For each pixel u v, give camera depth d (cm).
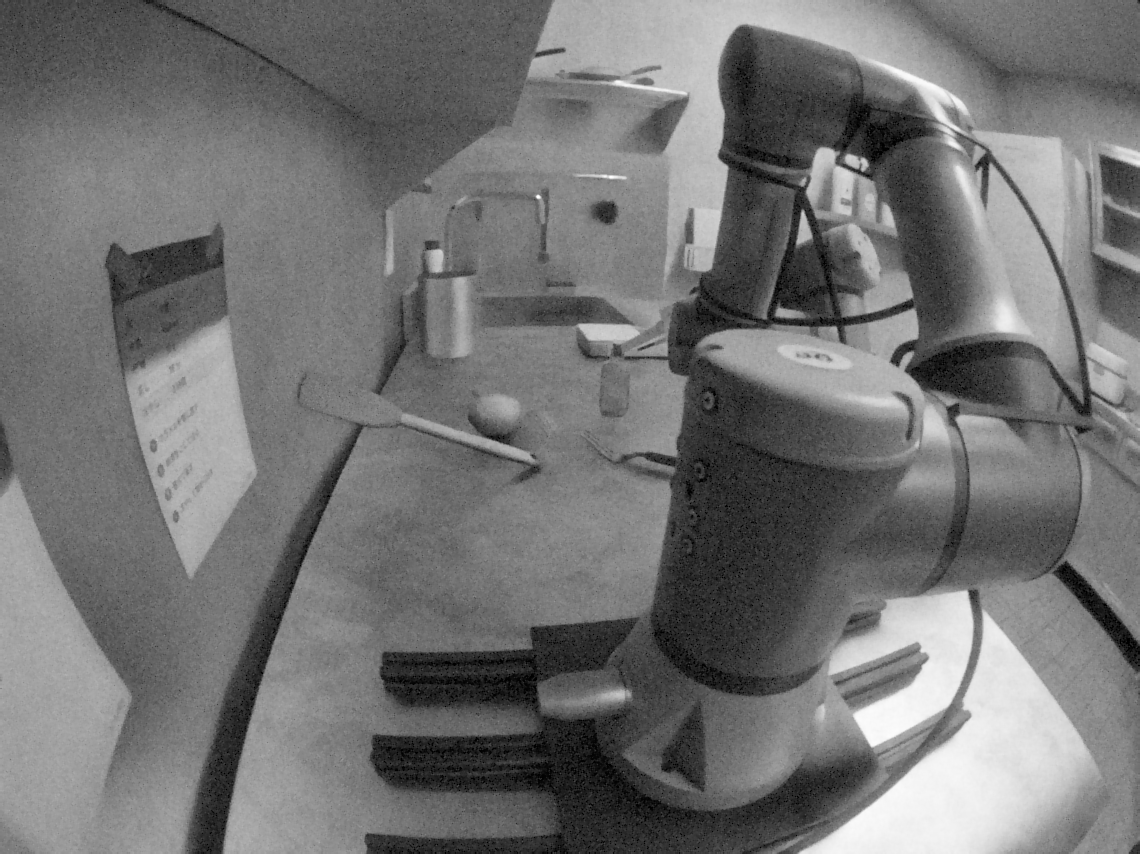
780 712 17.7
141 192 16.4
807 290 39.5
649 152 149.7
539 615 36.1
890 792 19.4
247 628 29.1
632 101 135.9
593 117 142.6
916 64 136.6
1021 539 13.7
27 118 5.7
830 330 36.4
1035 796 13.0
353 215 60.6
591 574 40.6
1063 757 14.3
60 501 12.1
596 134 145.2
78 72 7.6
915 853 14.4
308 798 19.8
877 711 25.7
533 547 43.6
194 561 23.4
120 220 15.2
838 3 124.5
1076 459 13.6
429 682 28.6
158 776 13.5
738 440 14.5
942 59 134.2
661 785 19.2
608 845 17.6
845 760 20.5
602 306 156.9
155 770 13.5
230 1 14.4
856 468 13.0
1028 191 114.9
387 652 29.1
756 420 14.0
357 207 62.2
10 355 8.8
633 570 41.1
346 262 59.3
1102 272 112.0
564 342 105.5
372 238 73.0
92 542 14.1
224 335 28.5
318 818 18.8
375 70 35.8
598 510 49.3
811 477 13.5
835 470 13.2
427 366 88.7
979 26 103.0
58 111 7.6
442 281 87.0
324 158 45.6
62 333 12.2
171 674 18.3
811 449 13.2
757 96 21.9
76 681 10.4
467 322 92.6
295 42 24.3
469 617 35.5
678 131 147.4
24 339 9.6
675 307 38.6
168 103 16.2
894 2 121.6
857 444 12.8
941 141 18.5
